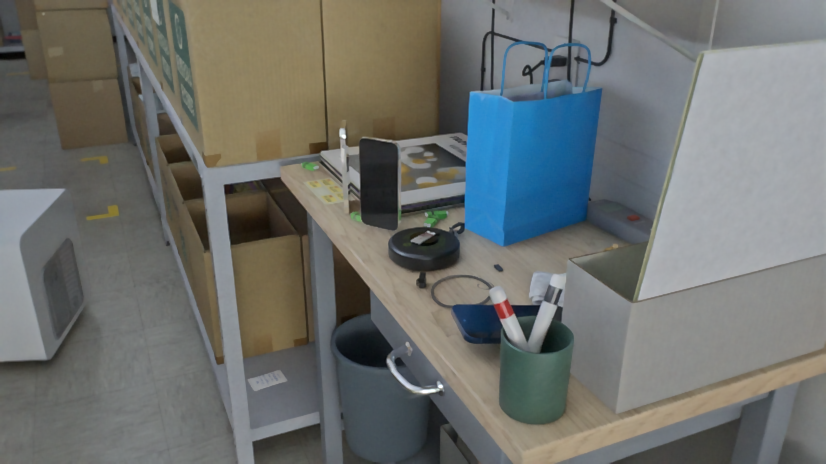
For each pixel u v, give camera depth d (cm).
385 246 110.4
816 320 82.4
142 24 226.5
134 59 621.0
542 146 107.5
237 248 182.6
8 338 202.9
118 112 399.0
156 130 270.3
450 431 143.1
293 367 191.9
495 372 80.9
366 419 147.0
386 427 147.0
